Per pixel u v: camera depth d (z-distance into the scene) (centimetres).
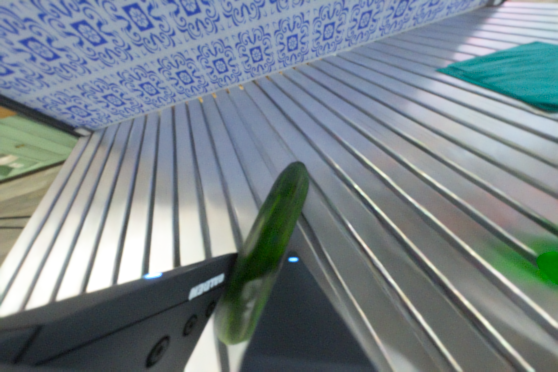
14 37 18.3
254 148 19.6
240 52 26.3
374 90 21.8
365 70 25.3
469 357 7.8
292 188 11.3
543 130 13.9
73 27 18.9
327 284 10.5
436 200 12.3
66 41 19.8
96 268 14.3
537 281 8.9
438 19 30.6
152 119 29.5
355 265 10.8
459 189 12.4
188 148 22.2
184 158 21.1
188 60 25.2
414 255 11.2
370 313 9.4
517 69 18.3
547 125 14.1
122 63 23.2
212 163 19.5
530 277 9.0
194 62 25.7
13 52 19.4
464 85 19.0
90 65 22.4
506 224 10.6
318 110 21.6
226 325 7.6
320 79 26.3
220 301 8.3
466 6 29.9
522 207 11.1
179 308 5.5
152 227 16.5
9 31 17.9
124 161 23.3
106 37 20.4
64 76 22.7
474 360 7.8
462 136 15.1
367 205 14.0
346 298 10.8
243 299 8.1
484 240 10.3
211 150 21.1
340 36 28.4
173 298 5.3
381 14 27.0
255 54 27.2
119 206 18.2
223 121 25.6
